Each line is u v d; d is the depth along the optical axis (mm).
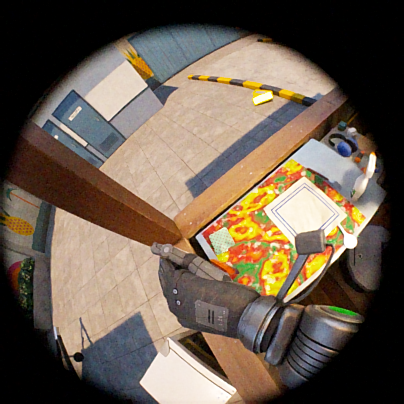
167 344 797
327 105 742
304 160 727
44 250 4741
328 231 564
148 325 1819
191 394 618
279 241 653
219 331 167
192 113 3277
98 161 4393
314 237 115
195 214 890
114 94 3361
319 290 1183
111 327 2062
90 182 437
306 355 87
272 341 120
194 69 4814
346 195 569
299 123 797
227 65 3992
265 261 650
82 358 2036
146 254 2277
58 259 3795
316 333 89
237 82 2905
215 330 172
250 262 678
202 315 174
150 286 2034
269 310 134
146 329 1808
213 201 869
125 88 3381
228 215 816
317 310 107
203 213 869
